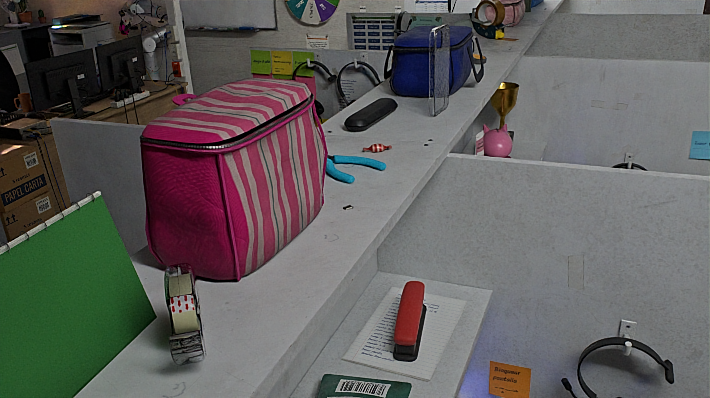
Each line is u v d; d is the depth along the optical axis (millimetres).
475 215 1056
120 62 4278
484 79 1436
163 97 4628
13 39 5862
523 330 1111
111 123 1305
